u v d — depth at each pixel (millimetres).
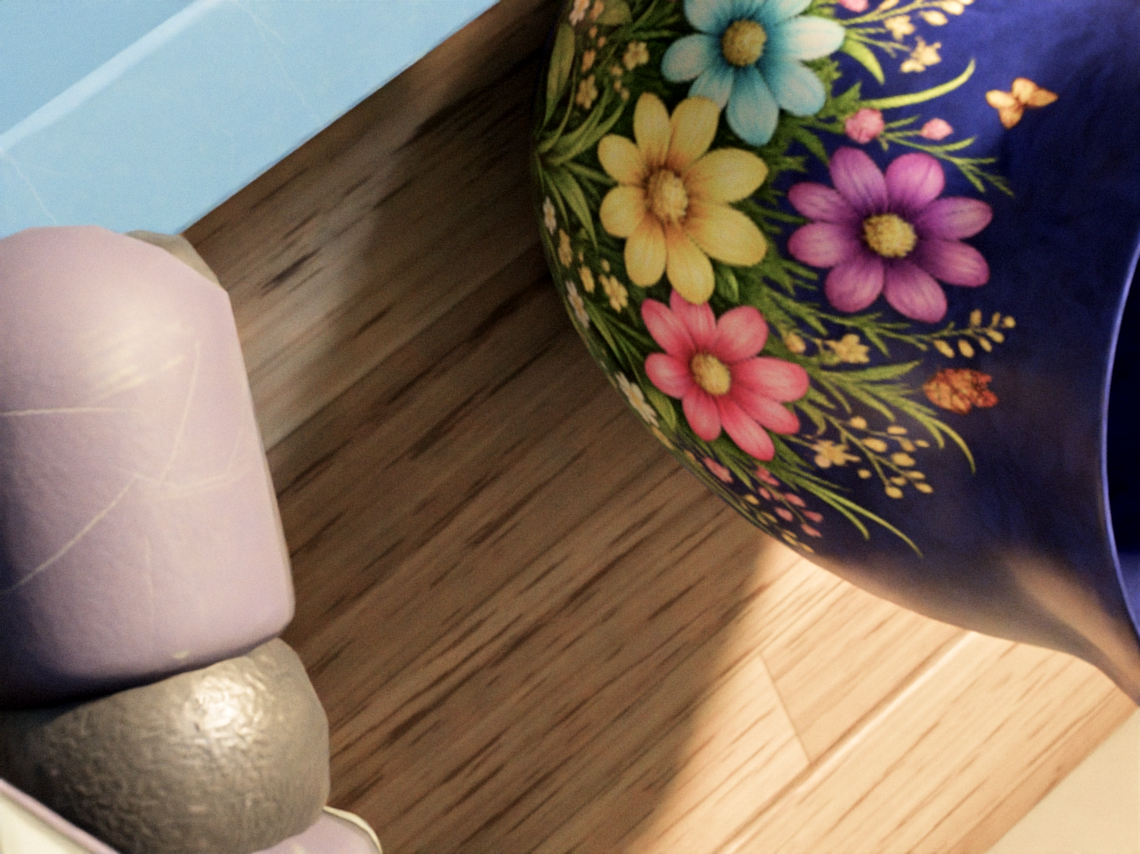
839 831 423
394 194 335
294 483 340
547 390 360
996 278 256
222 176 159
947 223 261
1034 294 251
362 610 353
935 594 289
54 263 99
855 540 288
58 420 97
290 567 105
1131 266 239
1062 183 250
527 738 377
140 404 98
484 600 365
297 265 330
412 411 347
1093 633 266
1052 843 445
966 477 268
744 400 286
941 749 431
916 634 419
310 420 338
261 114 159
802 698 408
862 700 416
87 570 97
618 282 301
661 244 290
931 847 437
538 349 357
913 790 430
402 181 335
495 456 358
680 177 286
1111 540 247
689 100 286
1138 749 455
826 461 280
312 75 160
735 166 279
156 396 98
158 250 104
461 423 353
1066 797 452
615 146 298
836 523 288
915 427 269
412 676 361
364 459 345
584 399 364
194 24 155
